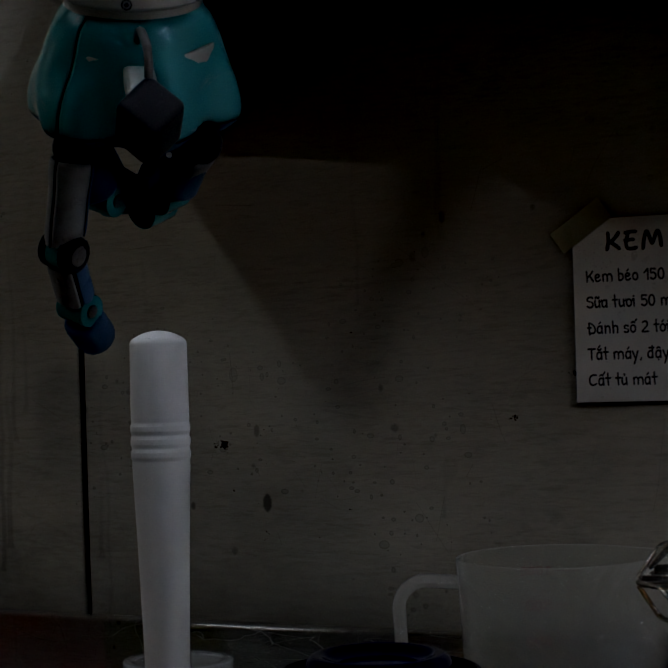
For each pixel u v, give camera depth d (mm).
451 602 1045
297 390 1093
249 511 1108
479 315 1039
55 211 591
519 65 1028
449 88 1049
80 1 567
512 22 1030
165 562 746
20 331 1191
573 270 1007
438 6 1052
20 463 1190
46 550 1180
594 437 1005
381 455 1067
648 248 989
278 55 1102
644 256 989
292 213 1096
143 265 1146
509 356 1030
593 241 1002
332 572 1081
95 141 580
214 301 1121
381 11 1070
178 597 748
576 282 1006
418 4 1058
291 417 1095
